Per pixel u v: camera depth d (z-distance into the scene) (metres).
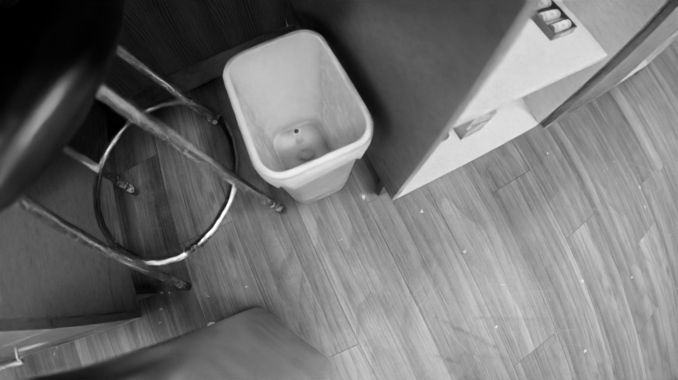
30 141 0.163
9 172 0.155
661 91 0.991
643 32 0.354
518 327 0.684
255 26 0.827
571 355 0.641
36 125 0.164
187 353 0.291
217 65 0.892
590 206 0.794
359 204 0.802
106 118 0.783
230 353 0.369
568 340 0.658
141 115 0.310
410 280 0.736
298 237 0.773
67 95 0.182
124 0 0.241
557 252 0.749
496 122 0.755
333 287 0.732
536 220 0.783
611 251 0.741
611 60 0.468
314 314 0.709
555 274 0.728
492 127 0.750
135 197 0.804
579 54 0.448
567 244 0.756
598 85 0.560
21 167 0.164
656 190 0.809
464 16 0.226
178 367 0.253
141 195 0.807
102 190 0.651
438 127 0.359
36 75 0.166
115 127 0.877
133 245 0.757
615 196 0.804
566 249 0.751
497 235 0.771
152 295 0.712
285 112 0.793
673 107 0.962
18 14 0.202
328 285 0.733
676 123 0.928
